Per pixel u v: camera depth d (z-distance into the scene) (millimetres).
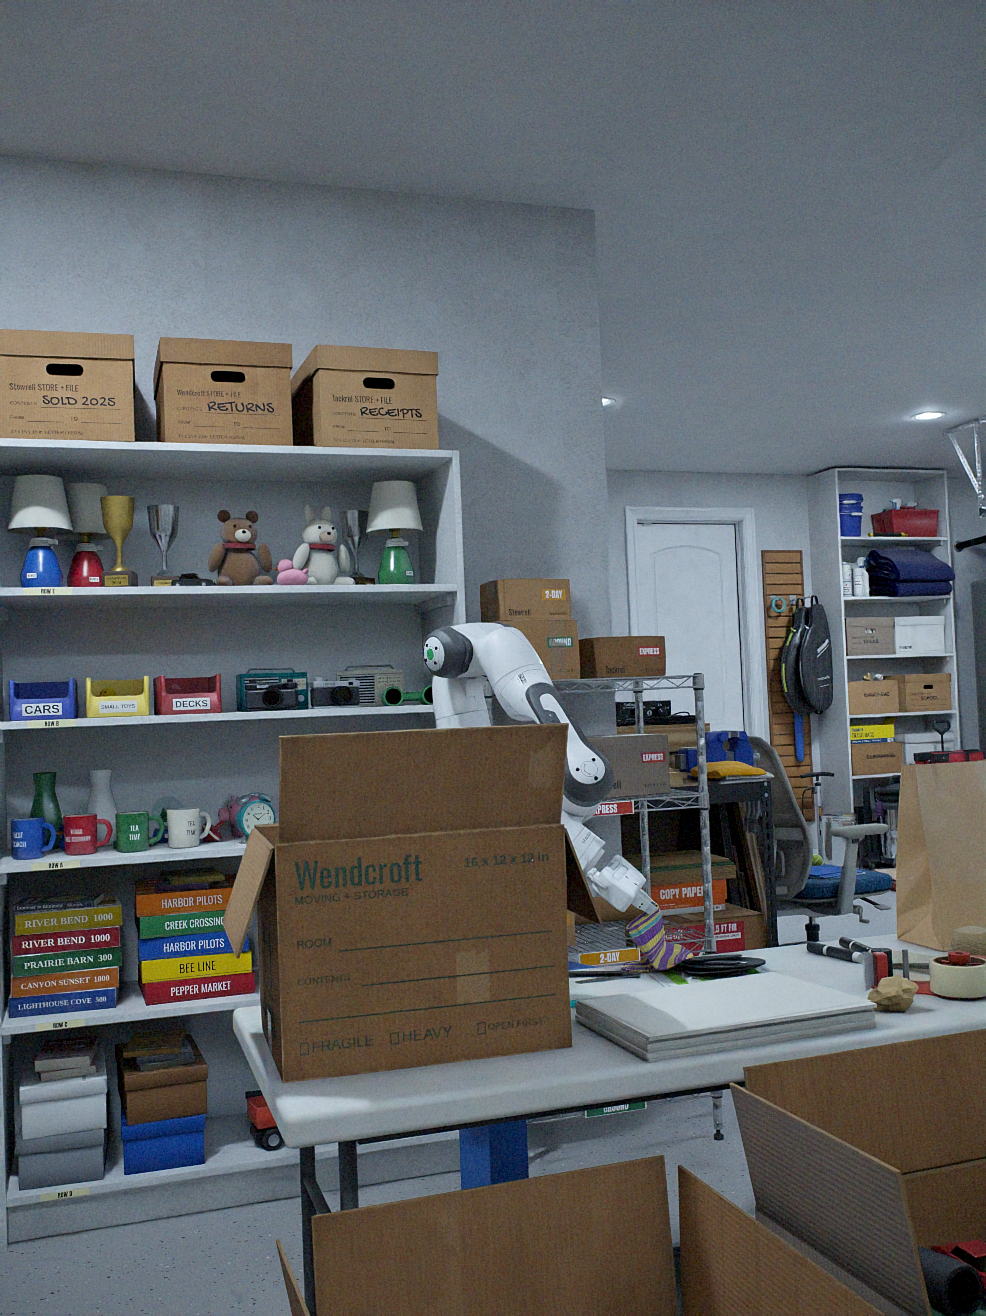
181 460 3233
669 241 4246
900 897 2451
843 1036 1792
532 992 1771
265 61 2964
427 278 3764
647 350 5577
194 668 3480
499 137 3412
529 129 3371
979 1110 1571
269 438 3181
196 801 3467
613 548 8466
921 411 7044
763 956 2347
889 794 8169
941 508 8939
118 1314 2580
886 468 8845
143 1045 3154
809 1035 1788
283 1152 3149
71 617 3384
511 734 1725
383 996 1711
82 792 3374
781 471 8798
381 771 1688
